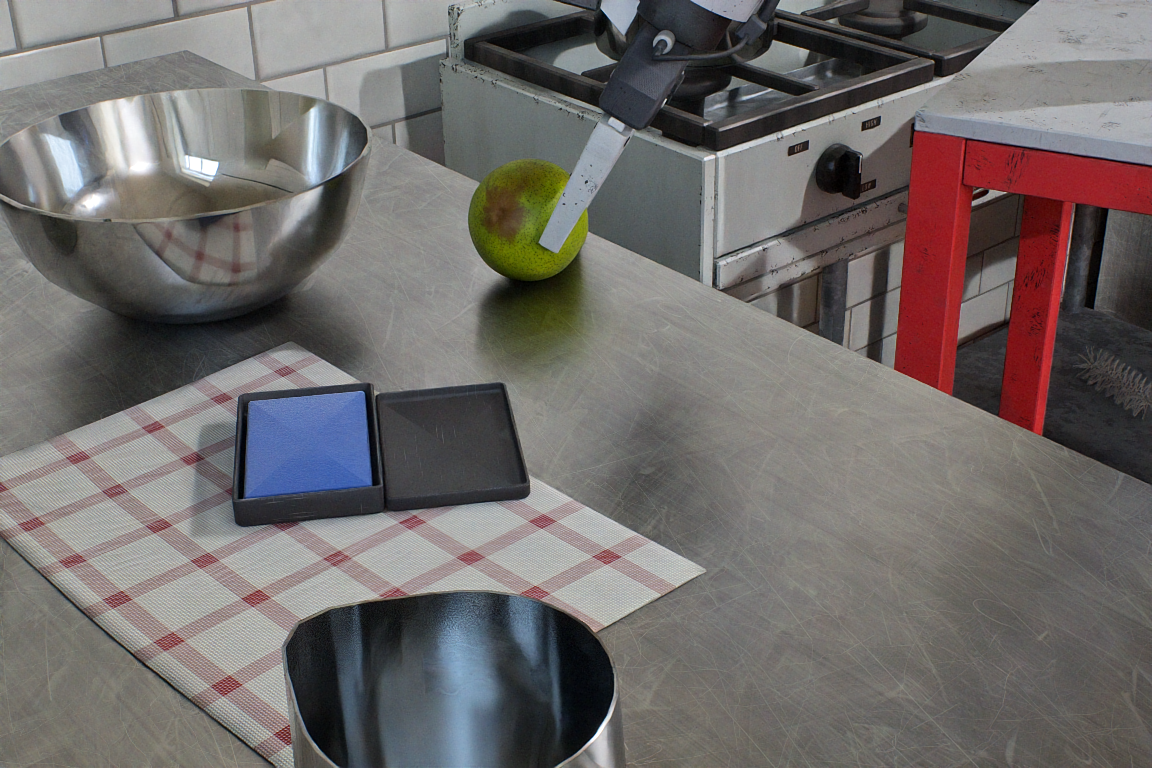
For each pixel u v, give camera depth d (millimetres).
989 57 1296
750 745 633
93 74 1433
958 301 1267
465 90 1599
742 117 1383
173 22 1499
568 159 1502
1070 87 1225
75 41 1446
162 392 903
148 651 692
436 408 870
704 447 836
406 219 1119
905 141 1520
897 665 675
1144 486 793
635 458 828
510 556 750
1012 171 1172
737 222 1409
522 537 764
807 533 763
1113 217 2630
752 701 656
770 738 636
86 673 683
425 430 849
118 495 806
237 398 892
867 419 858
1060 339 2486
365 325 973
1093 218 2490
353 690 507
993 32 1818
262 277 930
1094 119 1160
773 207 1432
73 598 728
